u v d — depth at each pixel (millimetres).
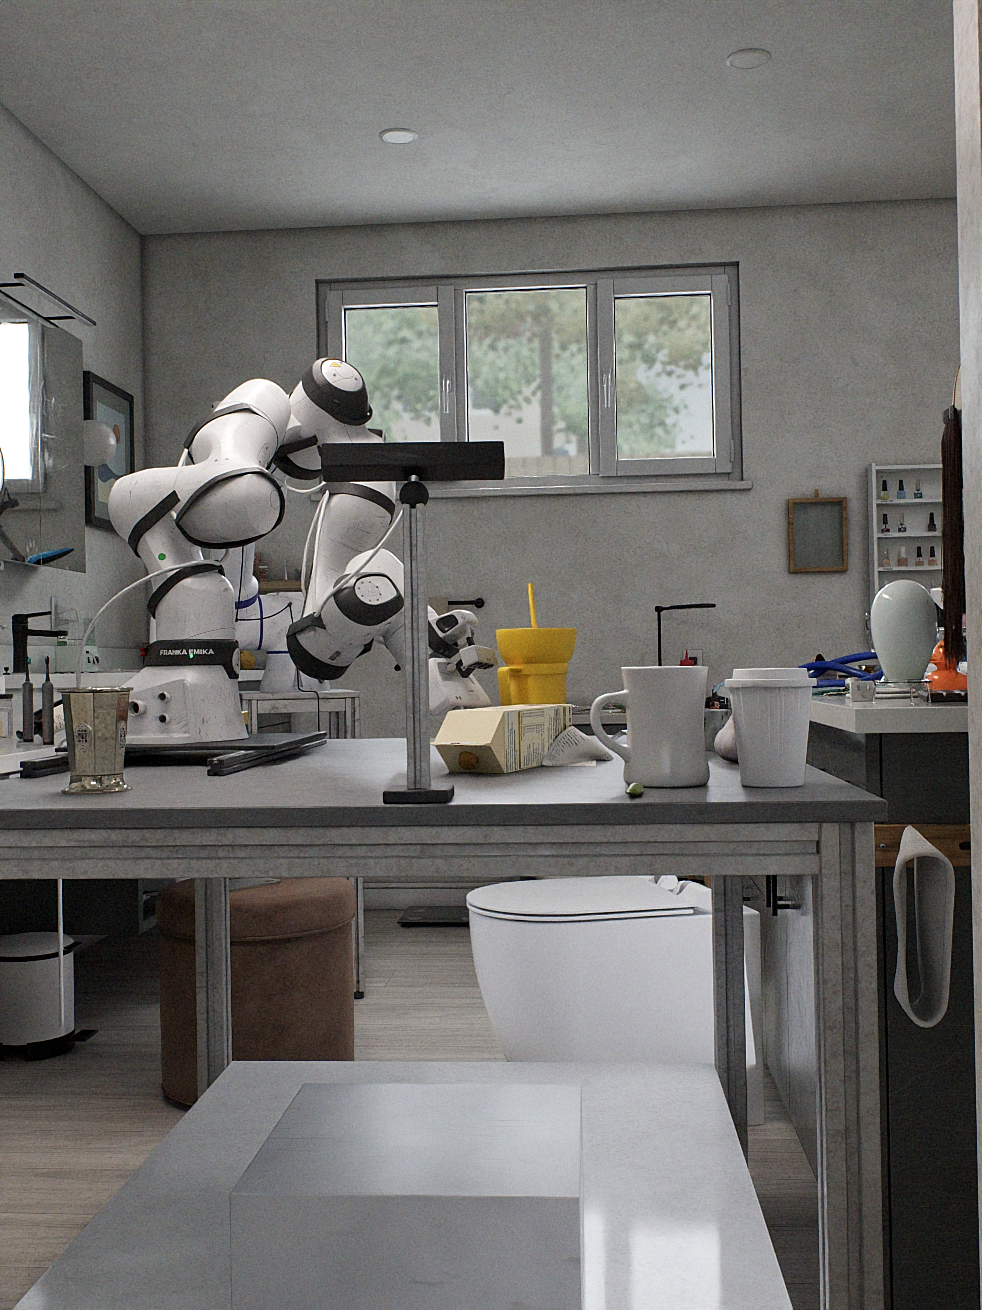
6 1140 2545
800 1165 2348
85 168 4326
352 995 2839
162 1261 1496
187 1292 1420
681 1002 2523
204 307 4973
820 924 1157
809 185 4599
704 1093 2043
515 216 4864
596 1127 1902
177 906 2690
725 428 4830
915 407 4751
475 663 1839
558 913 2476
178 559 1805
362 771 1552
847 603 4766
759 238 4802
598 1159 1779
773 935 2478
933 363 4747
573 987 2479
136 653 4822
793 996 2230
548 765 1578
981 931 583
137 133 4051
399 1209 1365
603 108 3929
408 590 1201
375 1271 1367
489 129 4069
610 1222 1579
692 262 4822
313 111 3914
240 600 3565
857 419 4768
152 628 4074
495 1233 1358
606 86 3779
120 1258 1505
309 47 3509
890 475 4745
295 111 3912
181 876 1194
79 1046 3174
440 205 4734
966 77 582
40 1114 2691
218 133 4062
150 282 4991
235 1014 2643
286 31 3419
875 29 3465
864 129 4120
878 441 4761
